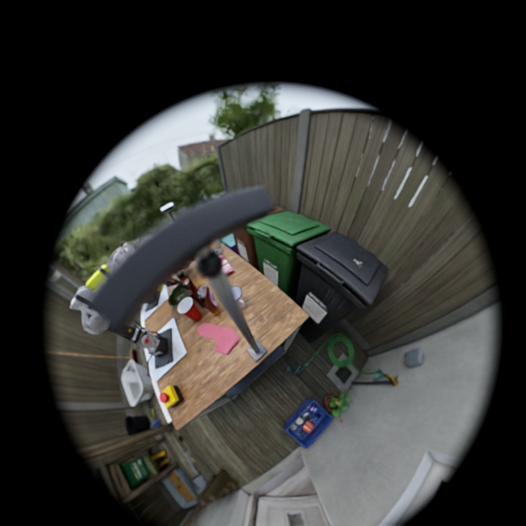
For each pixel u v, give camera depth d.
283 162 0.562
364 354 1.279
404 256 0.458
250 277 0.612
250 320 0.505
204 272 0.086
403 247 0.432
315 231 0.654
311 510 0.409
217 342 0.461
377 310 0.881
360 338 1.261
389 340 0.898
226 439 0.907
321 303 0.754
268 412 1.061
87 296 0.093
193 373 0.407
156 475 0.401
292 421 0.919
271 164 0.631
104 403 0.501
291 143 0.386
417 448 0.166
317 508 0.419
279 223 0.663
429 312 0.450
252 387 1.157
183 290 0.572
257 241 0.827
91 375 0.484
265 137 0.409
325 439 0.744
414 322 0.592
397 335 0.791
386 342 0.943
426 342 0.494
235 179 1.020
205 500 0.373
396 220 0.371
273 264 0.896
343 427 0.714
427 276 0.377
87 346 0.546
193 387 0.383
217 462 0.776
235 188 1.160
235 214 0.070
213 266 0.086
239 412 1.044
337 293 0.585
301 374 1.212
